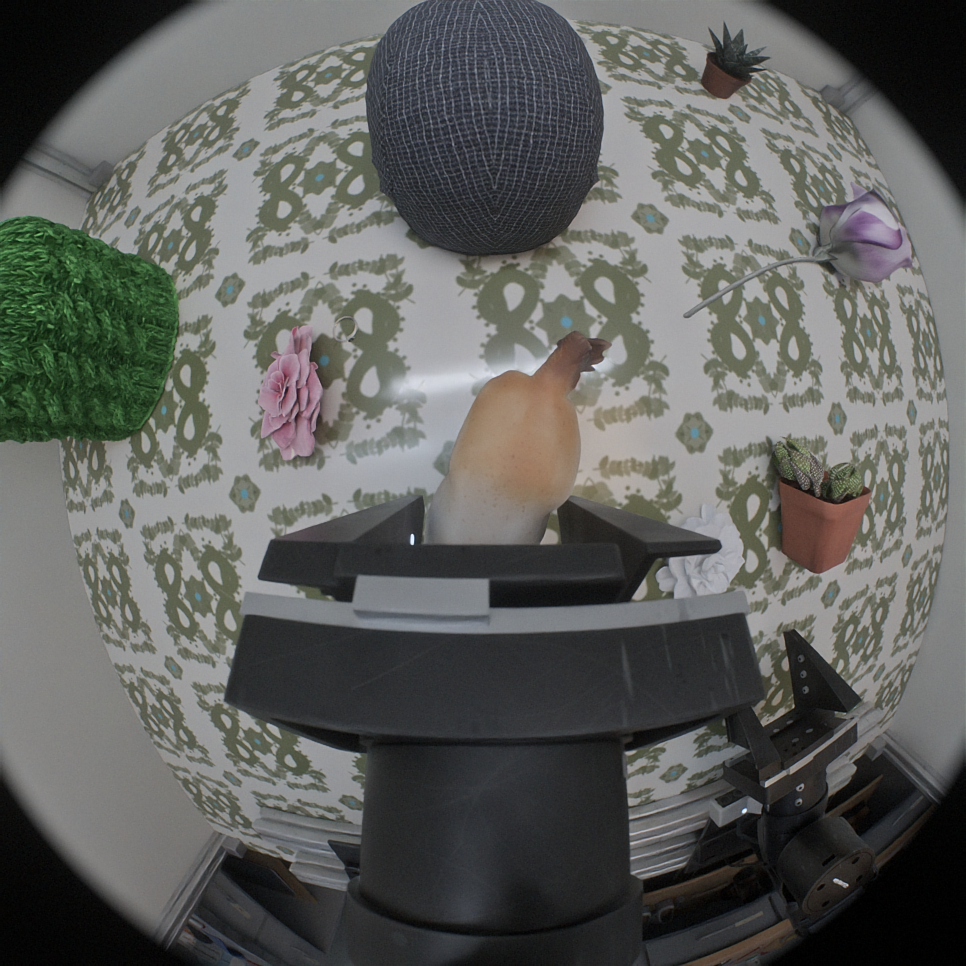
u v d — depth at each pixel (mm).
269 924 465
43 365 131
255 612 65
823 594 273
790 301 243
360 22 189
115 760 251
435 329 260
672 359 256
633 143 232
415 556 69
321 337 263
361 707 54
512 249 233
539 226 201
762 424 258
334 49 219
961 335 180
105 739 252
